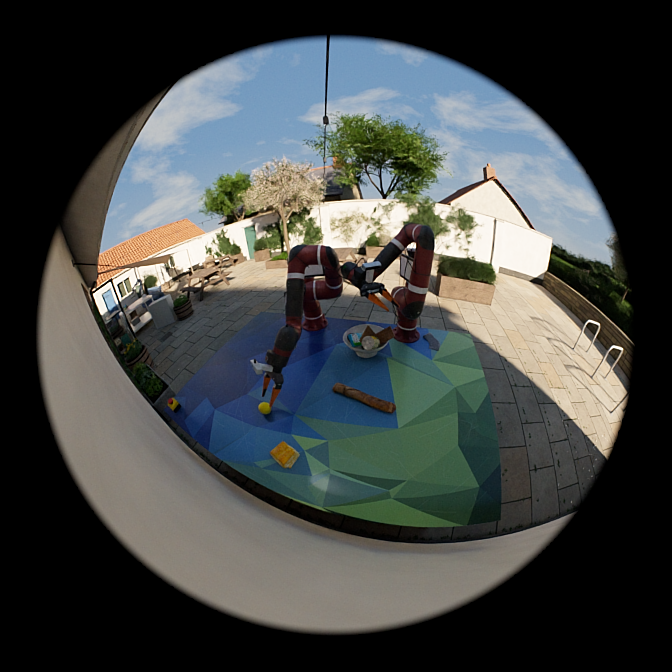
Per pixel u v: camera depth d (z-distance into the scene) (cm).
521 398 152.0
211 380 109.4
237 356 129.0
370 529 89.2
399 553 30.8
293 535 30.2
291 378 109.1
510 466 95.9
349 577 10.9
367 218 663.6
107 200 20.1
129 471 8.4
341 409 89.6
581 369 135.2
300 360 121.5
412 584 8.1
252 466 65.0
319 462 67.6
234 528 16.5
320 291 124.8
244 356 128.5
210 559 5.3
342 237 752.2
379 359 116.3
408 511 45.4
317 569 12.1
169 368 256.3
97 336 50.8
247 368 118.0
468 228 543.0
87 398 9.2
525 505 55.8
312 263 91.3
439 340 125.2
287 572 8.9
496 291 415.4
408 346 123.5
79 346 14.7
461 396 84.8
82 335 20.2
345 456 69.2
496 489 39.8
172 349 305.5
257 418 86.7
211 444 71.8
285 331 79.8
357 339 113.9
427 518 40.9
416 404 86.5
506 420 138.0
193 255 1084.5
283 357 81.2
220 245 948.1
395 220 640.5
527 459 91.6
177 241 951.9
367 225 681.2
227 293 531.7
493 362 211.8
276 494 117.5
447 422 74.6
